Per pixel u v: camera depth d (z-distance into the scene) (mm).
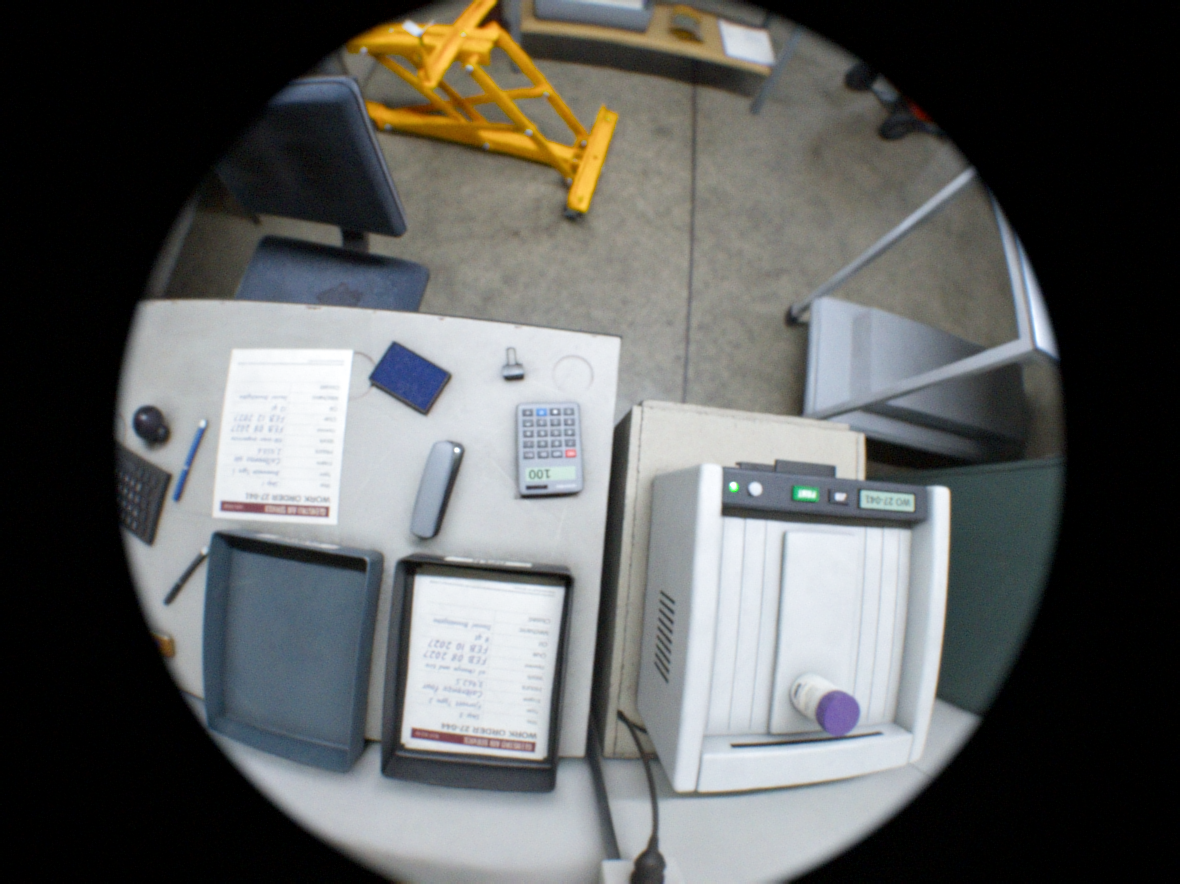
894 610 542
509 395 657
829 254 1607
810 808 530
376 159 658
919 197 1717
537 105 1559
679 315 1502
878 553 550
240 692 554
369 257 938
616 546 757
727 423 752
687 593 493
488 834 459
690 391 1470
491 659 600
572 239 1496
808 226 1614
